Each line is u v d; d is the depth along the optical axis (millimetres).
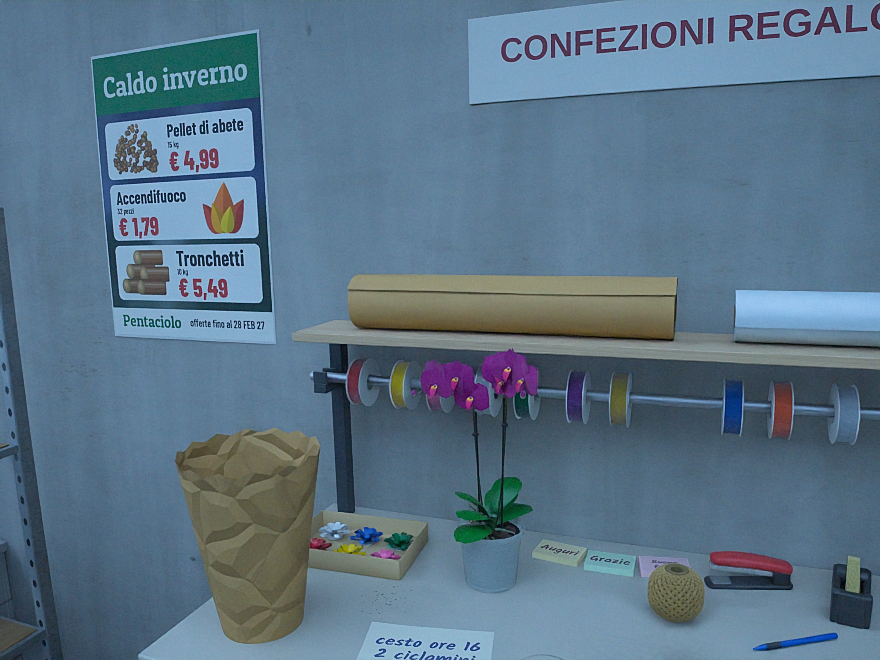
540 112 1301
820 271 1173
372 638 1076
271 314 1591
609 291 1149
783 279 1197
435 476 1508
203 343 1680
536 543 1385
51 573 2036
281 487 1009
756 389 1242
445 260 1419
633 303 1133
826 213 1155
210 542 1026
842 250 1155
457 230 1399
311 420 1601
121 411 1817
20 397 1453
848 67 1104
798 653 1003
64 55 1697
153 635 1917
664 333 1138
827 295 1055
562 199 1313
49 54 1714
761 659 994
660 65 1208
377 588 1229
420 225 1426
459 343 1218
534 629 1093
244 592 1038
